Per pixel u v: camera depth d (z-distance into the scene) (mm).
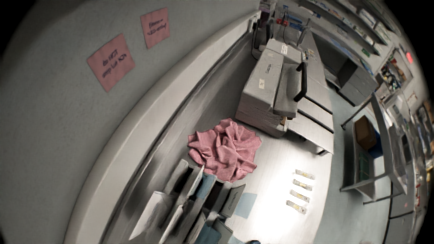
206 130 540
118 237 350
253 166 475
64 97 120
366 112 1989
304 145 532
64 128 138
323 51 1901
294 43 927
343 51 1274
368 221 1036
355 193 1267
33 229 68
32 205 80
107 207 245
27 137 72
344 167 1434
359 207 1170
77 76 126
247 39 811
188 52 365
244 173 463
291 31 1136
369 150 1209
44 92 83
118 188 269
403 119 943
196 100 534
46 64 67
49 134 112
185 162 396
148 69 264
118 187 268
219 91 630
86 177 212
